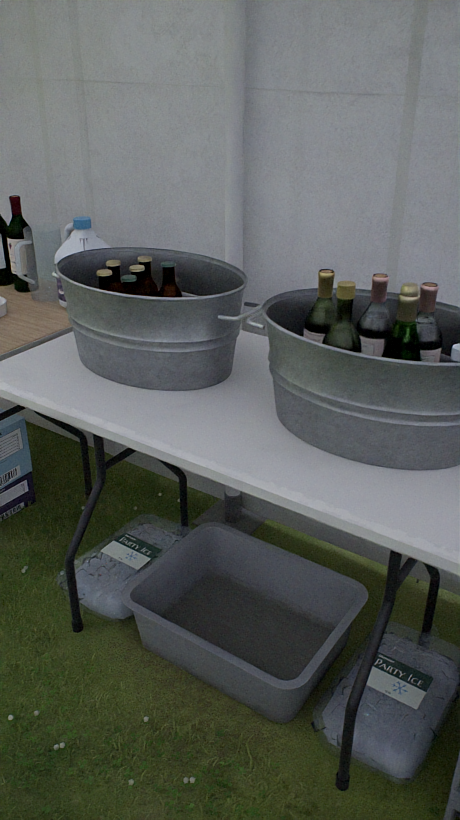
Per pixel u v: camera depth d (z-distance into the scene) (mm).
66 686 1798
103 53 2045
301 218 1886
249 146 1895
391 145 1676
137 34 1955
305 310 1525
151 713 1732
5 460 2354
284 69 1752
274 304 1470
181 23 1868
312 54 1699
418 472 1298
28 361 1739
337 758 1625
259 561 2050
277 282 2006
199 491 2579
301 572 1972
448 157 1617
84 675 1835
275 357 1385
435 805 1526
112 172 2198
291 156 1831
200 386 1598
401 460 1293
